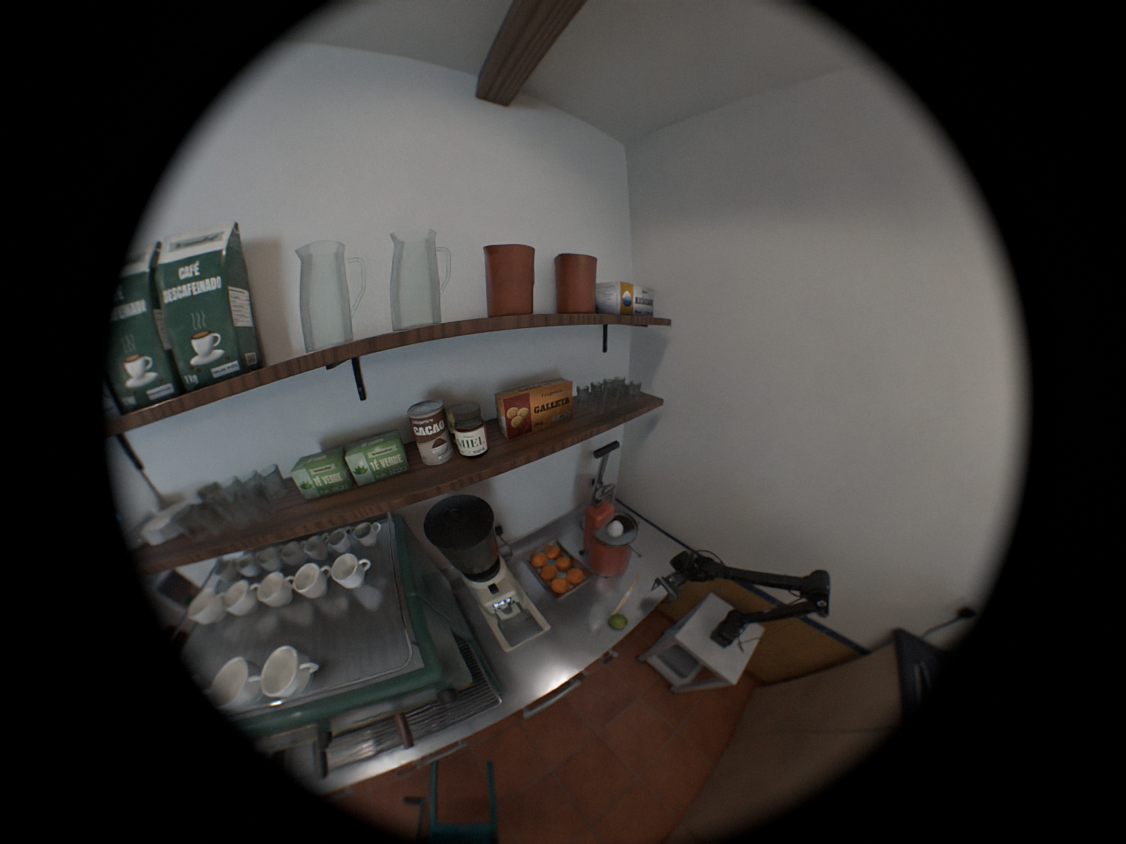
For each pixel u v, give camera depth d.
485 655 0.451
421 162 0.302
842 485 0.346
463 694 0.263
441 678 0.170
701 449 0.811
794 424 0.490
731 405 0.678
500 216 0.502
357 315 0.371
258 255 0.143
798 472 0.484
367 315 0.389
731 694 0.444
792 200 0.287
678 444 0.900
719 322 0.645
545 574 0.802
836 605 0.271
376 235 0.328
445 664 0.203
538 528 0.974
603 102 0.361
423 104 0.205
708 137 0.361
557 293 0.584
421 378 0.528
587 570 0.829
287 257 0.197
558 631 0.574
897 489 0.187
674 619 1.031
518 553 0.927
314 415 0.346
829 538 0.361
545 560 0.879
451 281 0.498
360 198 0.258
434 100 0.212
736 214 0.449
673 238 0.669
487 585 0.494
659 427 0.966
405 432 0.533
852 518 0.302
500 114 0.330
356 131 0.157
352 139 0.163
